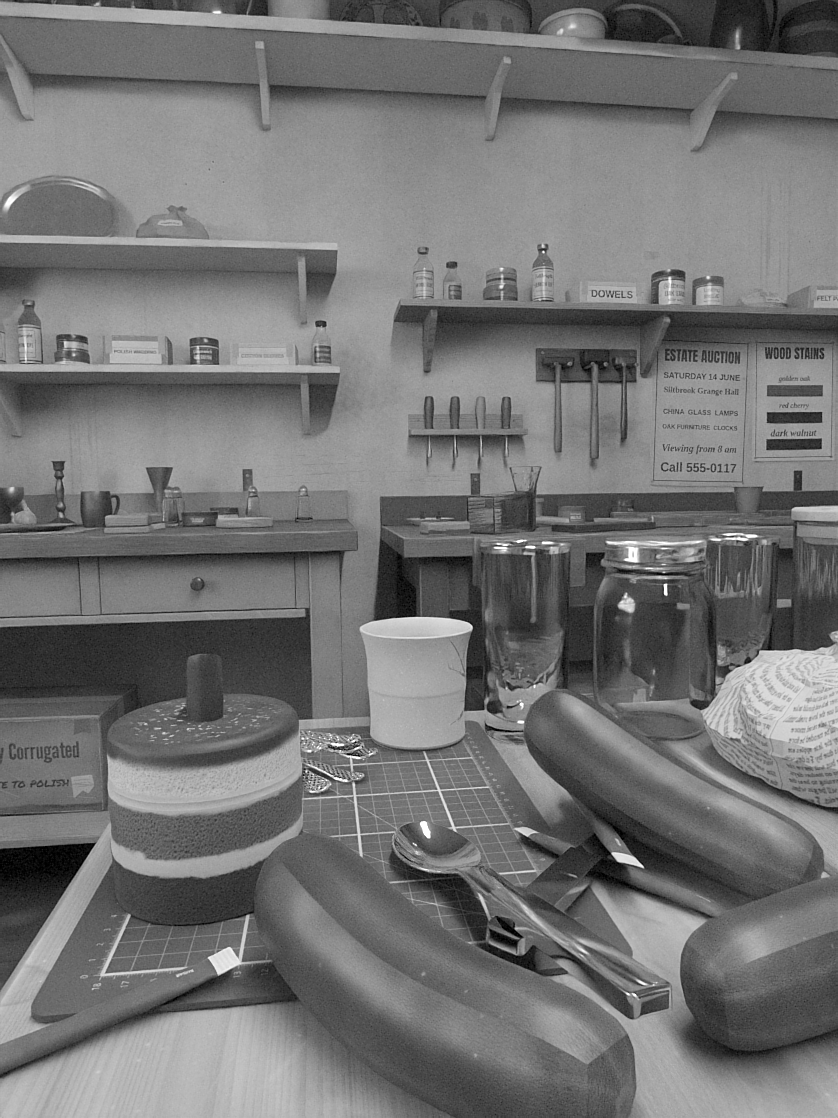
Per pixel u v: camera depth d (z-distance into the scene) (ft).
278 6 6.288
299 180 7.171
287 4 6.254
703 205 7.710
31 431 7.031
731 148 7.702
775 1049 0.769
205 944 0.950
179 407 7.190
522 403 7.623
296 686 7.546
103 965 0.908
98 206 6.893
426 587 5.567
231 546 5.167
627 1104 0.602
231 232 7.127
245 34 6.199
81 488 7.130
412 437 7.504
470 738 1.740
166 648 7.350
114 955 0.928
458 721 1.700
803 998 0.726
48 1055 0.774
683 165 7.650
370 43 6.356
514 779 1.488
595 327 7.661
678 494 7.841
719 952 0.753
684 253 7.723
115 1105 0.709
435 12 7.212
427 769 1.549
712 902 1.017
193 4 6.247
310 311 7.280
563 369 7.598
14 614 5.169
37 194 6.844
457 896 1.058
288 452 7.357
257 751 1.014
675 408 7.825
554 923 0.819
